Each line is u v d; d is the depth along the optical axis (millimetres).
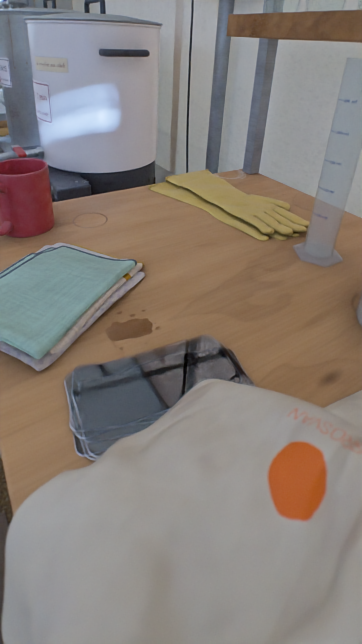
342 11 462
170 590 141
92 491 164
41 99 888
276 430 180
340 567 112
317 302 428
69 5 1571
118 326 379
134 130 917
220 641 129
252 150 807
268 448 174
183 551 150
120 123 886
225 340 368
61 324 347
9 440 268
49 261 452
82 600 133
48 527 160
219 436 187
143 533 151
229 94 1067
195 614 136
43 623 134
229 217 616
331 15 476
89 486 167
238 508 157
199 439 186
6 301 381
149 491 164
